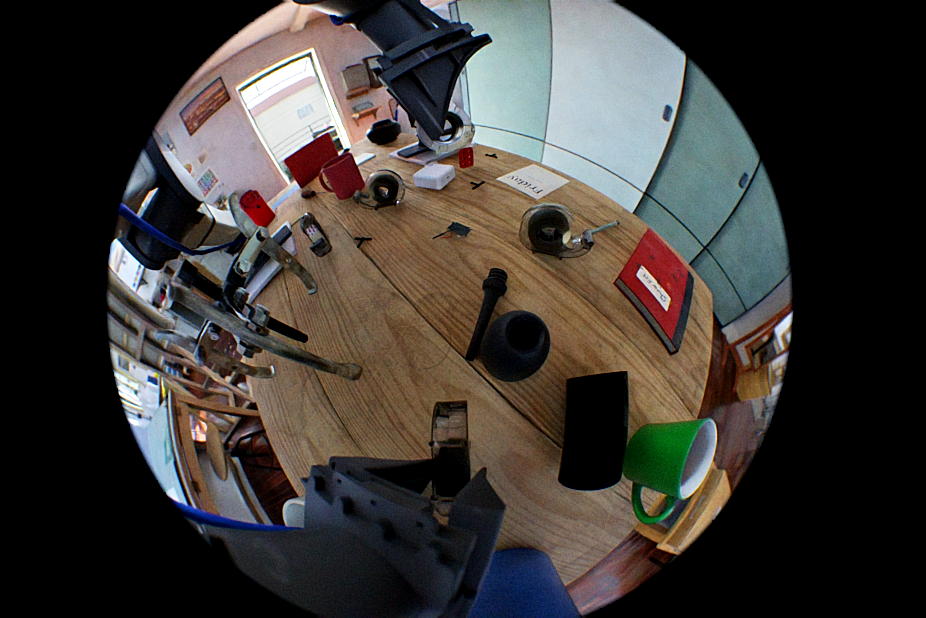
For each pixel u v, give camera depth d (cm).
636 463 8.6
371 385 19.3
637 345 17.0
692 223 60.4
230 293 10.5
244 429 74.7
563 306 20.9
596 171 111.1
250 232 13.8
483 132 167.1
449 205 31.7
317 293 26.3
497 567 5.5
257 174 125.5
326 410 18.1
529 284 22.8
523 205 30.0
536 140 133.9
